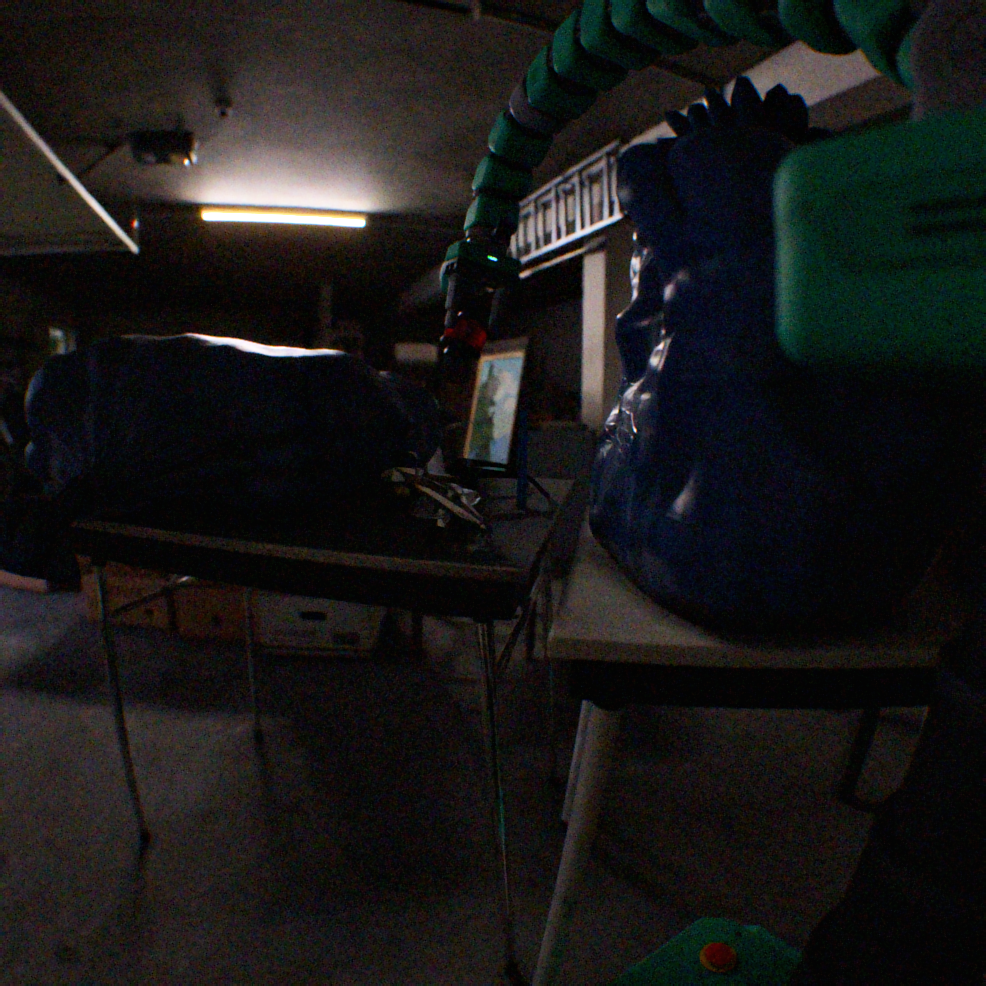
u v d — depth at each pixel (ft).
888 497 1.264
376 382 2.560
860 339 0.615
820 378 1.387
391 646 6.353
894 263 0.553
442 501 2.159
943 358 0.544
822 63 4.865
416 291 21.577
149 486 1.985
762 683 1.479
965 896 0.718
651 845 3.237
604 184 8.692
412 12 5.199
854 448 1.330
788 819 3.332
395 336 31.034
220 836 3.113
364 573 2.061
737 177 1.335
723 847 3.148
